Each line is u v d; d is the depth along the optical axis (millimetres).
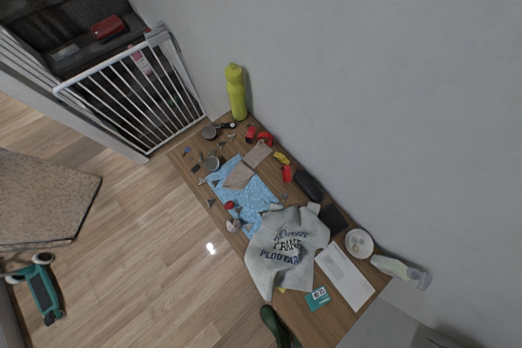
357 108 324
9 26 966
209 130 675
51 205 1129
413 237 424
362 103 309
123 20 1210
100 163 1525
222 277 1261
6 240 952
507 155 204
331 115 388
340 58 290
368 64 262
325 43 295
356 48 261
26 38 1033
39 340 1140
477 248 308
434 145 259
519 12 145
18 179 958
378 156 355
